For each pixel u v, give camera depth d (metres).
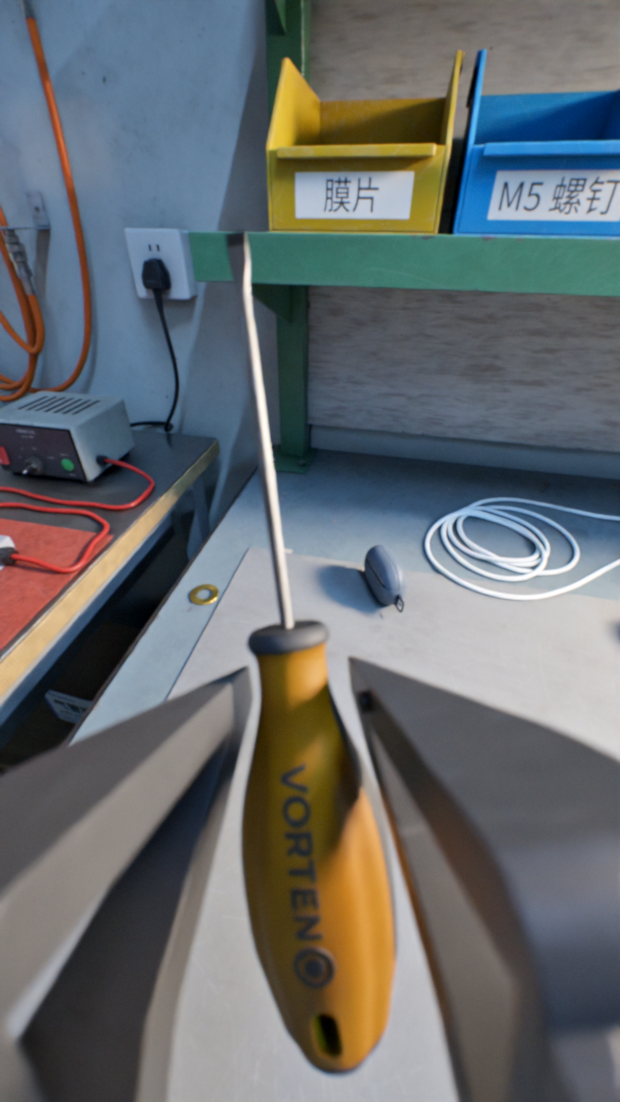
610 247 0.279
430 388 0.605
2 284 0.705
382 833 0.090
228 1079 0.186
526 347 0.549
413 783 0.055
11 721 0.490
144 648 0.377
